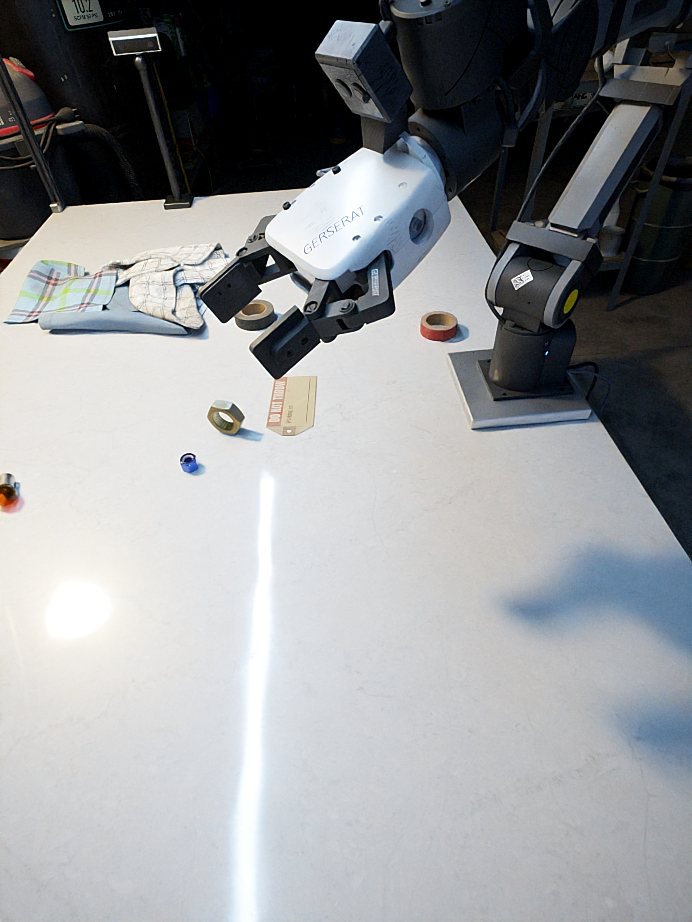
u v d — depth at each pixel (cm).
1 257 134.4
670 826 34.5
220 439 63.3
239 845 34.9
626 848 33.8
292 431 63.5
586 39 35.4
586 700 40.1
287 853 34.5
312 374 71.6
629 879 32.7
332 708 40.6
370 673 42.3
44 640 46.0
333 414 65.4
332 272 31.6
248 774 37.8
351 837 34.9
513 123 34.3
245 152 431.9
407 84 30.0
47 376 74.7
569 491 54.5
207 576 49.7
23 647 45.7
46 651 45.3
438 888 32.9
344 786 36.9
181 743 39.5
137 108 160.9
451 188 35.8
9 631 46.9
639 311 229.1
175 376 73.1
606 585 46.7
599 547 49.6
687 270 251.5
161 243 105.9
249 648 44.4
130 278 89.8
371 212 32.1
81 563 51.6
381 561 49.8
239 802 36.6
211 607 47.3
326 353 75.1
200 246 97.7
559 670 41.7
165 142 111.7
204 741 39.5
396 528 52.4
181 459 59.1
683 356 204.6
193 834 35.5
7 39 136.3
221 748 39.1
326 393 68.5
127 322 80.4
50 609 48.2
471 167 34.8
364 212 32.3
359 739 39.0
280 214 36.9
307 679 42.3
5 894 34.0
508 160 380.3
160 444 63.2
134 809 36.7
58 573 50.9
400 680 41.8
